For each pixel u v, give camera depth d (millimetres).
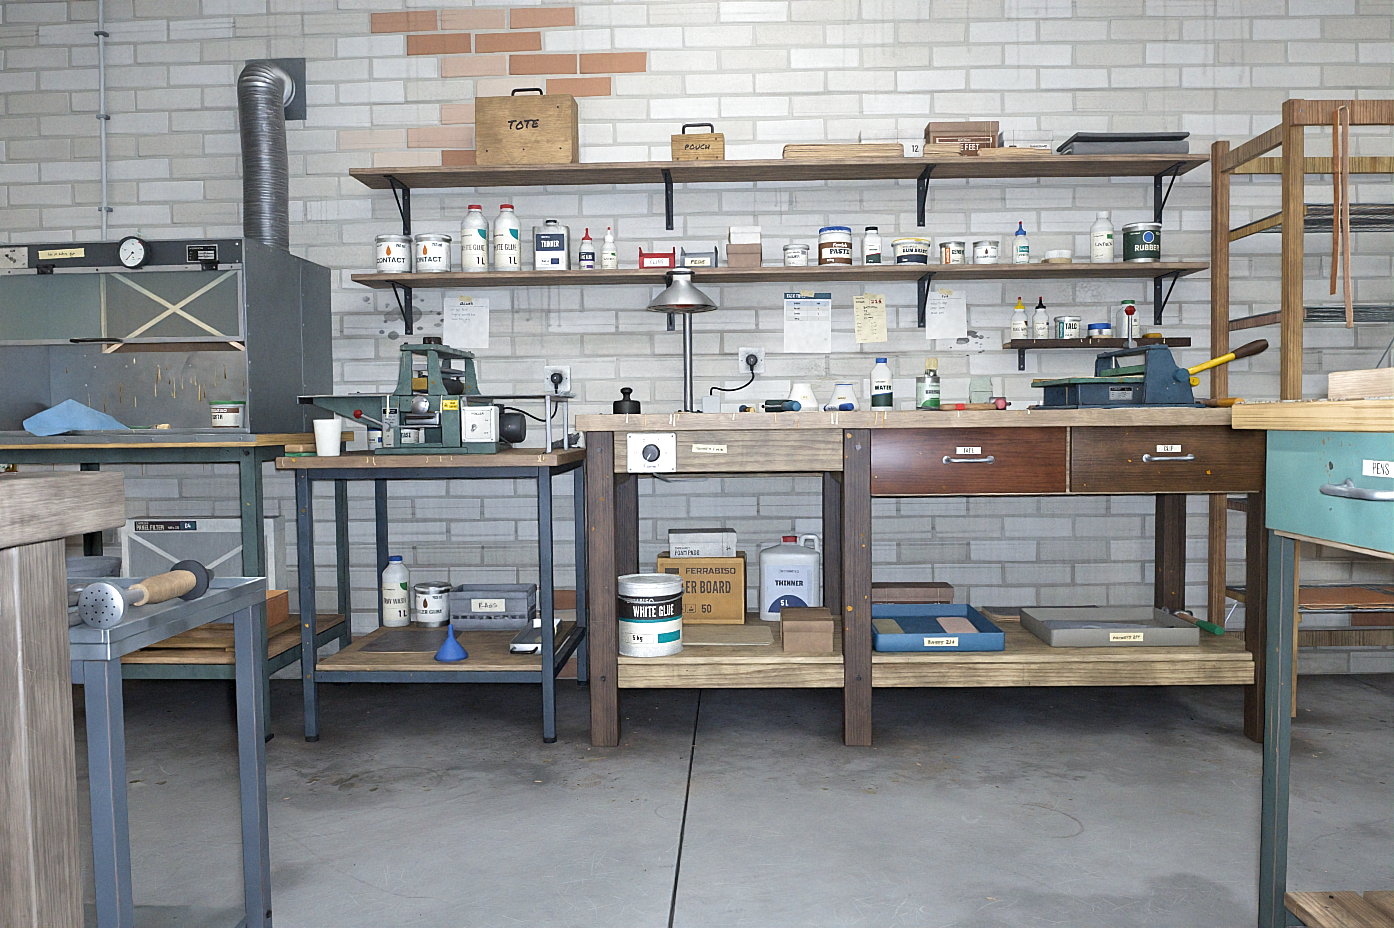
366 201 3217
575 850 1956
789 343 3195
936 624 2909
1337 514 1107
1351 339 3144
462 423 2629
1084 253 3157
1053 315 3169
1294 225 2684
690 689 3128
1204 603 3193
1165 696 2975
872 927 1644
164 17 3214
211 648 2736
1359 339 3141
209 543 3097
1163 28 3117
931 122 3061
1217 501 3133
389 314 3235
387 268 3077
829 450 2540
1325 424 1110
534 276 3012
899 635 2615
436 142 3202
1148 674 2545
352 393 2985
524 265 3215
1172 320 3157
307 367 3007
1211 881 1782
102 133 3210
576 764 2451
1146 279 3157
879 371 3061
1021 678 2556
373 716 2865
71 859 942
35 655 899
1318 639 3152
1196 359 3160
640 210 3194
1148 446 2496
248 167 3046
